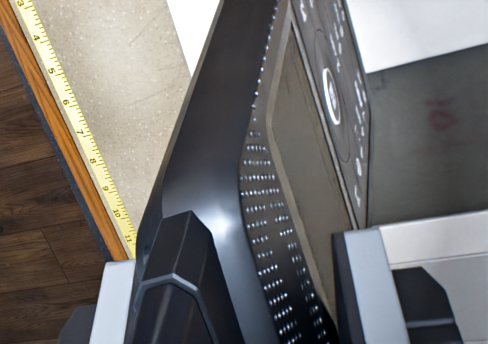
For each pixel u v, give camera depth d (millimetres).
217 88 114
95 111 628
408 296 108
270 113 115
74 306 2309
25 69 625
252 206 99
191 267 91
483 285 593
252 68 115
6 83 1895
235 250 96
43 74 623
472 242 566
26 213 2139
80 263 2191
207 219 96
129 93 608
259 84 112
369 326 99
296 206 118
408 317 105
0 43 1830
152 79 594
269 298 98
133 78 599
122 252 714
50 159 1996
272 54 122
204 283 91
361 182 168
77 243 2148
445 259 581
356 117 177
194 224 96
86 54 599
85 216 2072
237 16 131
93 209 693
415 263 591
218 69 118
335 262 115
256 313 97
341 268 109
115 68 598
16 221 2169
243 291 97
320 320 118
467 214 557
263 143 109
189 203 98
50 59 611
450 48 500
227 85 113
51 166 2009
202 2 538
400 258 593
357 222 155
